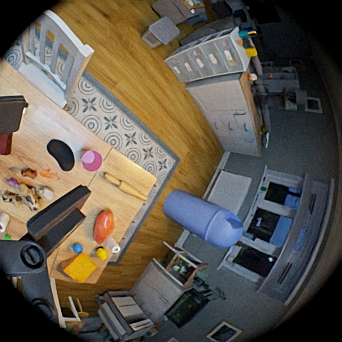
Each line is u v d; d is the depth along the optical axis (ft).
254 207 6.604
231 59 3.199
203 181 7.966
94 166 1.505
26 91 0.878
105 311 3.423
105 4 2.311
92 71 3.136
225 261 5.833
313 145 5.223
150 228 5.969
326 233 3.029
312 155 5.098
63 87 1.542
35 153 1.134
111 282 4.979
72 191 0.187
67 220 0.167
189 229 5.099
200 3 3.052
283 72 7.572
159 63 4.498
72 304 3.075
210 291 4.711
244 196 6.421
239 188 6.821
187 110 5.975
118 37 3.206
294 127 6.482
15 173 0.974
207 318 3.927
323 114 5.160
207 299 4.476
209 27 3.398
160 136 5.320
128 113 4.266
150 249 6.274
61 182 1.410
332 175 3.869
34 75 1.335
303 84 6.932
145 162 5.114
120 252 5.085
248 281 4.363
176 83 5.246
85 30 2.442
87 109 3.387
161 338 3.823
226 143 7.709
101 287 4.613
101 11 2.391
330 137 4.491
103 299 4.155
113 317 3.144
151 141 5.095
